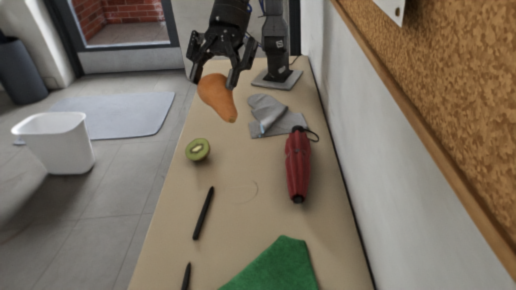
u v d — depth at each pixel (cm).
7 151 219.0
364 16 49.5
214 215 68.1
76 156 190.2
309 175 73.9
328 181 75.3
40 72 281.9
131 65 307.2
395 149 42.3
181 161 82.3
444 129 28.0
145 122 240.4
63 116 195.2
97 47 296.6
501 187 21.3
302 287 54.4
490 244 21.9
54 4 274.6
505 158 20.8
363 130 57.1
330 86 87.5
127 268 147.0
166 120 243.4
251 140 88.5
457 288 29.3
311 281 55.2
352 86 63.0
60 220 170.5
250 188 74.1
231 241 62.9
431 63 29.6
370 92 51.5
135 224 166.5
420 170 35.2
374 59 43.8
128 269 146.6
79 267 148.8
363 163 58.5
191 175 78.1
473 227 26.2
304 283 55.0
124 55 302.0
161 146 218.1
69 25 285.4
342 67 71.0
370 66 50.7
